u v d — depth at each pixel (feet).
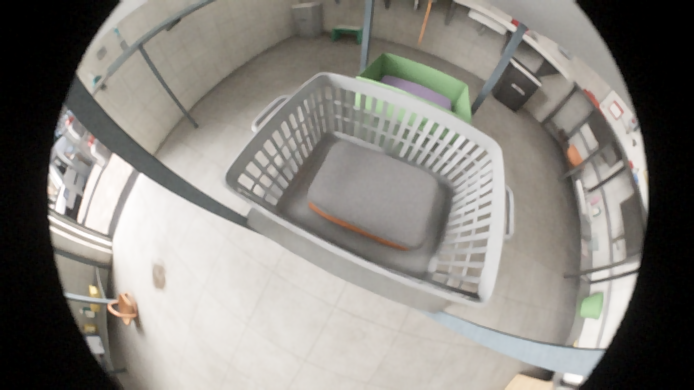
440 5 2.947
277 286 2.037
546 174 2.989
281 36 5.105
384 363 1.629
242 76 4.121
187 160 2.827
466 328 0.850
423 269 1.496
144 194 2.469
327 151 1.987
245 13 2.994
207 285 1.931
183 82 2.834
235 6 2.477
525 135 3.547
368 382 1.496
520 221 2.428
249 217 1.667
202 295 1.853
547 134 3.920
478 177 1.306
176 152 2.938
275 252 2.217
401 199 1.431
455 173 1.622
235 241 2.241
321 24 5.170
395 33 4.823
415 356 1.651
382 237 1.419
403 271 1.492
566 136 2.835
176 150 2.964
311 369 1.573
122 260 1.700
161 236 2.138
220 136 3.056
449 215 1.584
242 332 1.713
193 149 2.944
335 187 1.464
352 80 1.298
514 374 1.090
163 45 1.485
